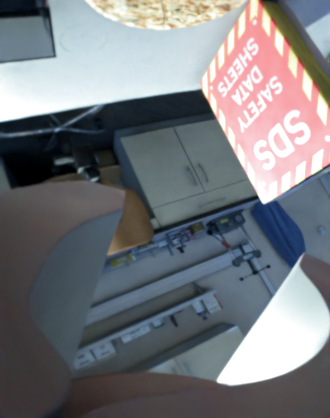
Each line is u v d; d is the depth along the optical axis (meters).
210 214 2.146
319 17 0.585
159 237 2.109
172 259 2.531
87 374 1.937
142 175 2.020
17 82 0.399
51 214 0.052
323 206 3.461
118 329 2.147
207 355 2.106
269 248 2.993
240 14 0.488
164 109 2.128
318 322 0.066
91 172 1.296
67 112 1.627
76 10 0.339
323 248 3.280
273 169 0.568
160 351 2.234
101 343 1.890
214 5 0.429
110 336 1.933
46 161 1.999
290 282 0.088
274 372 0.072
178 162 2.175
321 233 3.327
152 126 2.225
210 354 2.118
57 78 0.434
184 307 2.246
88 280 0.071
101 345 1.943
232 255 2.440
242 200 2.298
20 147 1.698
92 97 0.522
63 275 0.055
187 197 2.130
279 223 2.993
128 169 2.122
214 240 2.764
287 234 2.989
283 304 0.086
